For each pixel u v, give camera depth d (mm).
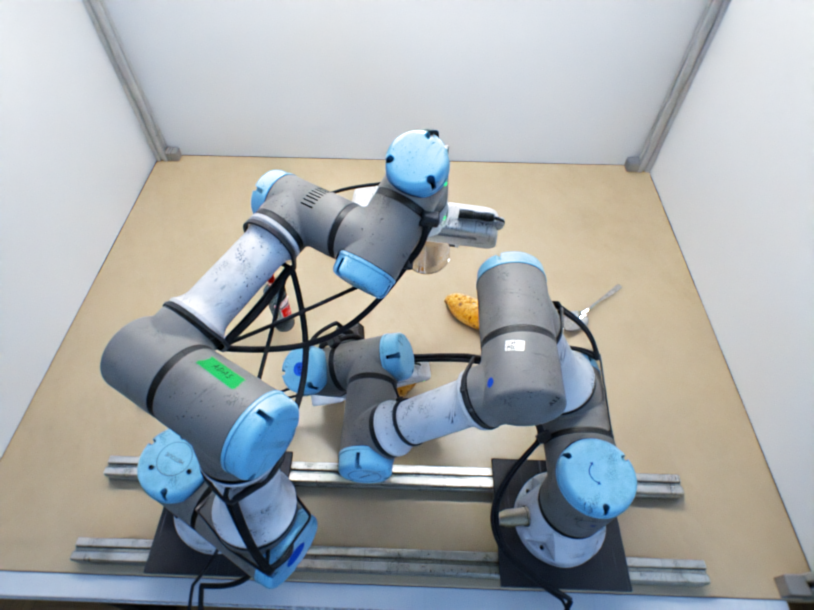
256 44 1106
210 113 1244
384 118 1239
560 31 1063
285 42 1100
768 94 868
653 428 883
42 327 935
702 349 982
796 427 785
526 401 446
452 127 1252
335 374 654
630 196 1249
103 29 1068
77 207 1023
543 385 444
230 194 1250
